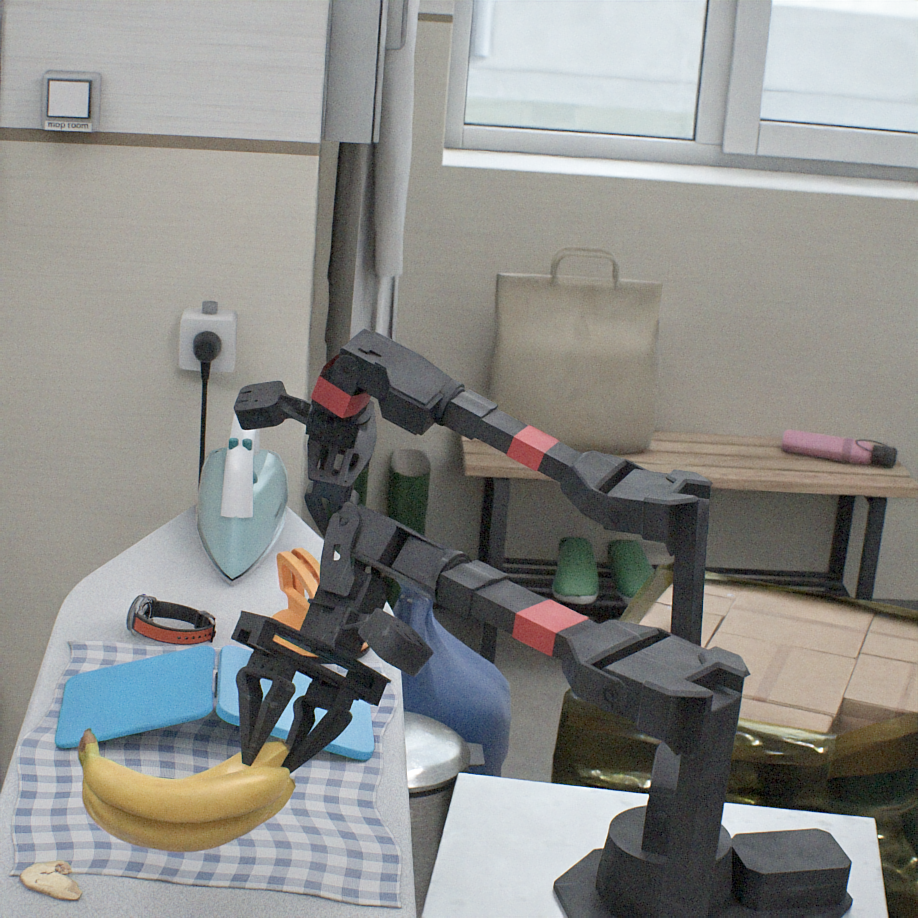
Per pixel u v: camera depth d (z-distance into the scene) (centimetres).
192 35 254.1
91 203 260.7
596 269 426.8
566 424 415.4
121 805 151.1
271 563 238.7
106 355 267.6
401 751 196.2
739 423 439.8
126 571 233.0
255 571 236.0
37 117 256.5
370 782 189.0
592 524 446.0
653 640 156.1
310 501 202.1
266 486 243.7
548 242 424.3
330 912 167.0
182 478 273.9
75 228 261.7
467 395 193.7
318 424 200.4
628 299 413.5
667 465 416.1
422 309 427.9
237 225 262.7
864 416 440.7
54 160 258.5
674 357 434.1
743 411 438.9
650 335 414.4
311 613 166.4
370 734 196.1
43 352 267.0
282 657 161.8
